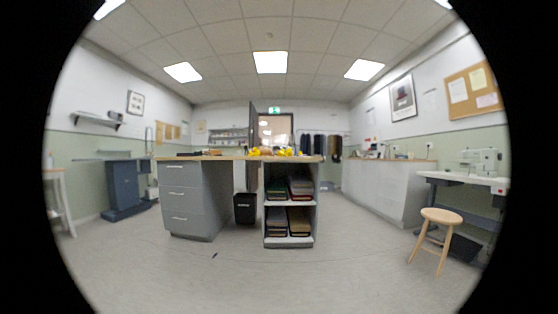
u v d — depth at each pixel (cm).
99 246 67.8
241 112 357.0
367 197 194.5
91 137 105.1
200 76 224.6
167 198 108.5
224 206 155.8
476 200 66.0
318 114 353.7
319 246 115.0
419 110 137.3
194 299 55.3
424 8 60.7
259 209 212.0
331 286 69.1
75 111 75.6
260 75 239.8
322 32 131.6
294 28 129.4
